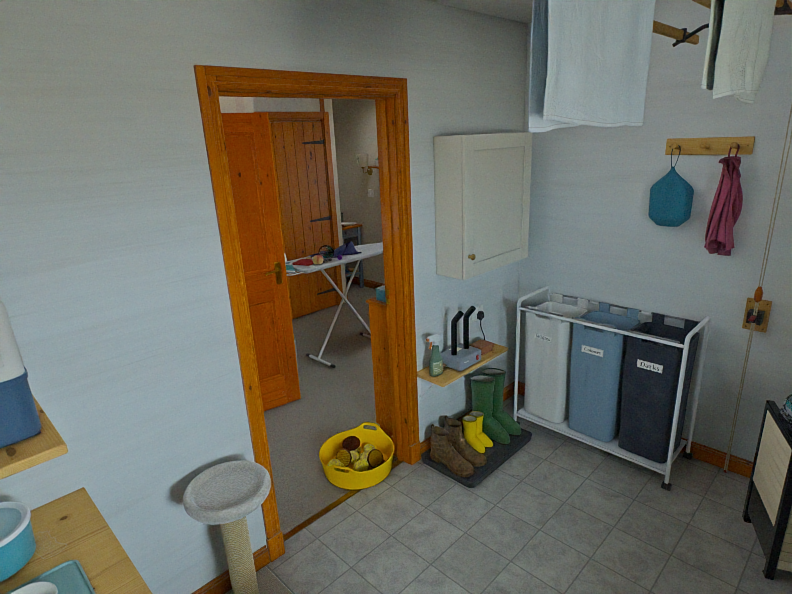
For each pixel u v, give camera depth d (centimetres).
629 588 206.0
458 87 258.7
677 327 266.8
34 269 144.0
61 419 156.3
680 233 261.7
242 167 305.7
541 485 267.7
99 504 169.5
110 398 165.5
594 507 250.6
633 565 216.6
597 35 89.2
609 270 293.3
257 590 194.2
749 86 122.7
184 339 179.8
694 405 272.1
